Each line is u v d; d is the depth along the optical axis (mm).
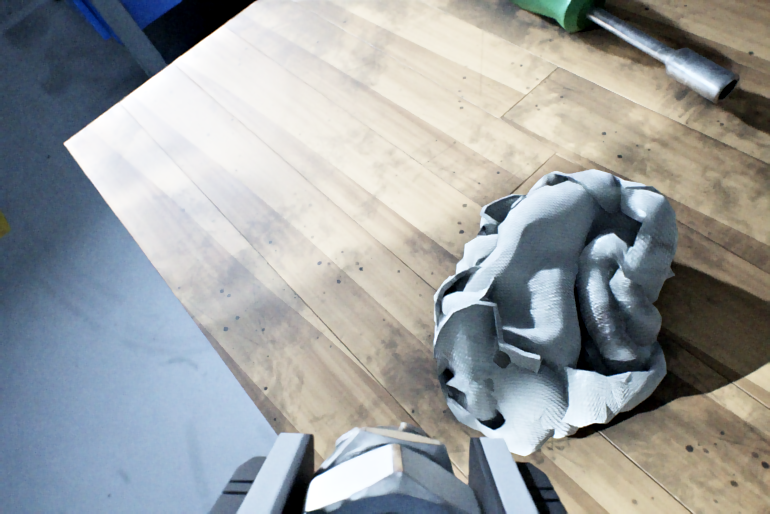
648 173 233
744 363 187
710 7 270
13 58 2204
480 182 252
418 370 215
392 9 334
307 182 280
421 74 299
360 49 322
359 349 226
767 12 260
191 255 275
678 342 196
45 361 1379
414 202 256
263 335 241
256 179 290
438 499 87
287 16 358
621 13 283
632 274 180
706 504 170
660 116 246
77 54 2093
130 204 305
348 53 323
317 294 244
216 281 263
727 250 208
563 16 272
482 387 176
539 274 184
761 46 251
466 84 286
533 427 172
